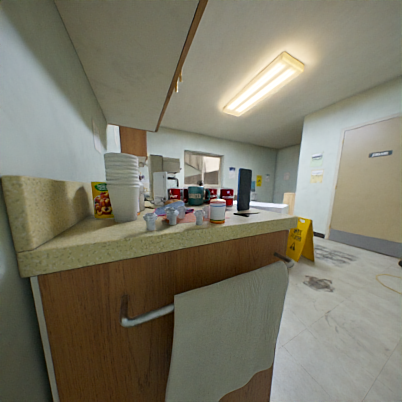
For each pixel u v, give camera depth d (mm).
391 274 1607
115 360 249
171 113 2902
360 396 653
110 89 585
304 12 1225
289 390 670
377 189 2115
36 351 204
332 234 2632
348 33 1385
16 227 173
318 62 1704
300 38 1436
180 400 236
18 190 169
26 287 193
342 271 1656
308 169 2949
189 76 1938
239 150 4647
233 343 267
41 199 203
